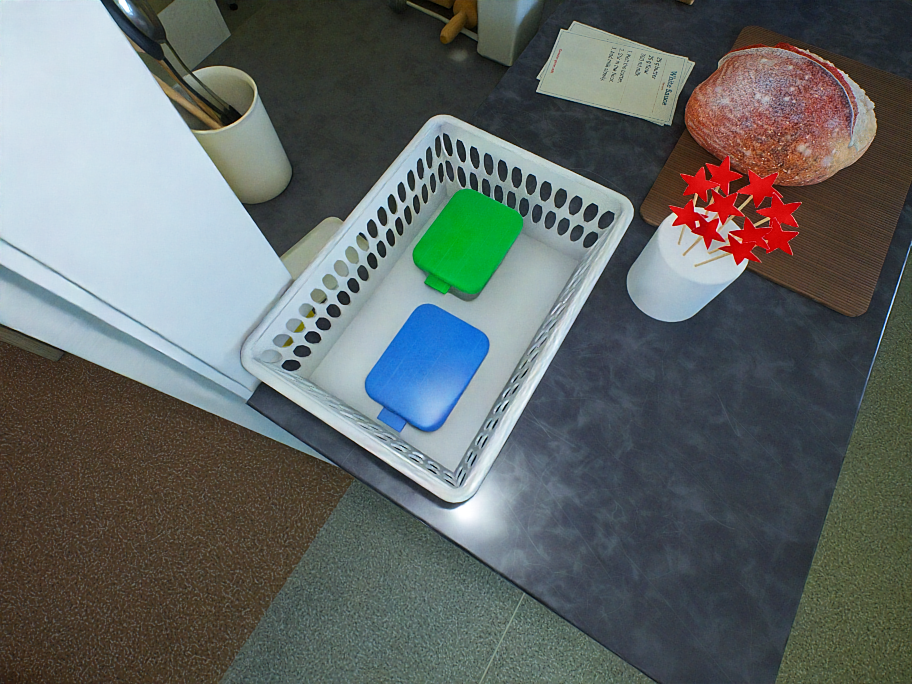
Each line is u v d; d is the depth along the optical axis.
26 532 1.439
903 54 0.749
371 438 0.427
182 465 1.506
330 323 0.591
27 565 1.406
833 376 0.559
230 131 0.641
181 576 1.390
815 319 0.586
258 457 1.512
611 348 0.575
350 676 1.295
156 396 1.590
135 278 0.326
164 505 1.462
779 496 0.511
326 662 1.307
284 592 1.371
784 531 0.498
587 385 0.558
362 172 0.802
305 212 0.774
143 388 1.600
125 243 0.306
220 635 1.334
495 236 0.559
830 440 0.532
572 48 0.761
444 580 1.377
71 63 0.233
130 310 0.336
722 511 0.506
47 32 0.219
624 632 0.466
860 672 1.287
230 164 0.690
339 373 0.564
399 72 0.887
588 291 0.479
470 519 0.506
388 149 0.820
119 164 0.278
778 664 0.456
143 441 1.535
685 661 0.457
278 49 0.912
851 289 0.596
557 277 0.608
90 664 1.313
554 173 0.536
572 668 1.296
